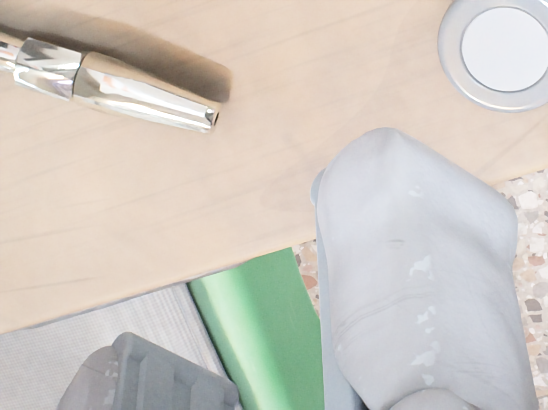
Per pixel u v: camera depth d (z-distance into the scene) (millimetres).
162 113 369
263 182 385
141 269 403
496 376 123
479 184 143
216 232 394
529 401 126
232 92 377
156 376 160
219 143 383
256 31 370
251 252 394
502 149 368
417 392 119
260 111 378
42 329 829
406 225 133
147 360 160
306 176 382
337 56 368
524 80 349
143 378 159
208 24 371
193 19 372
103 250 403
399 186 136
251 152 383
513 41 346
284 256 894
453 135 370
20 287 413
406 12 360
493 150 369
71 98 373
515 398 123
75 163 394
